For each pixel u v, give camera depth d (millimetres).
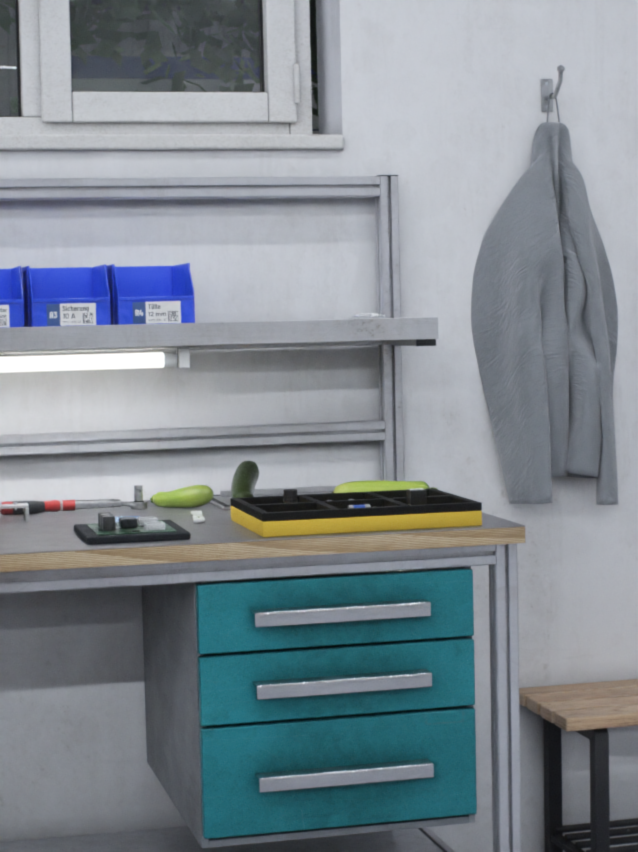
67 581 2928
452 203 3821
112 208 3649
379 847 3506
